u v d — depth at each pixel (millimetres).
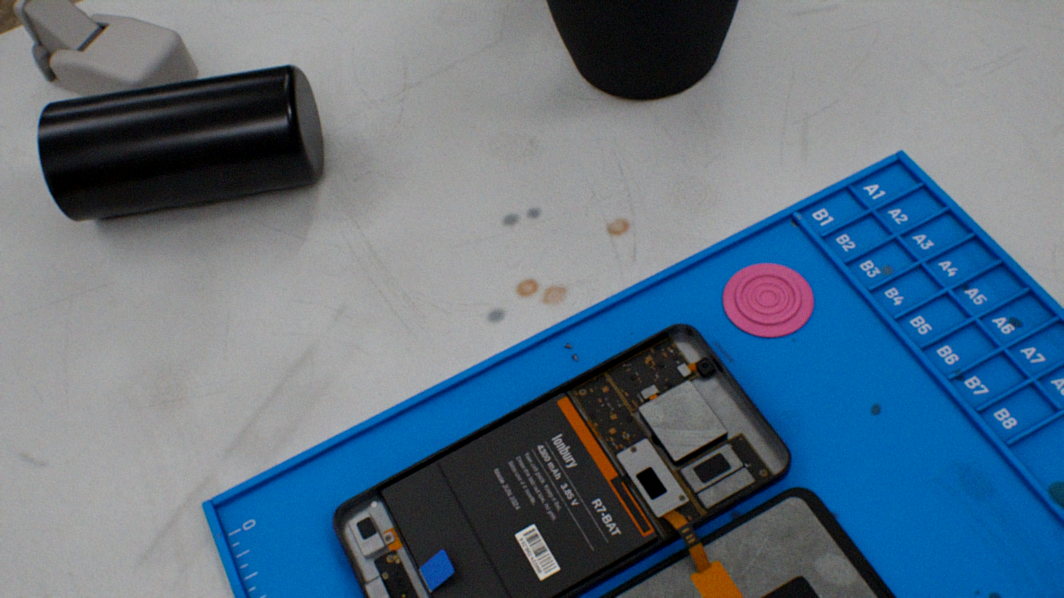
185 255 509
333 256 496
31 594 423
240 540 421
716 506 398
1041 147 475
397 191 512
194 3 610
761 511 397
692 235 475
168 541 428
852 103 504
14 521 442
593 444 415
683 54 488
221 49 586
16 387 480
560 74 540
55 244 524
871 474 401
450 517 407
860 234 460
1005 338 424
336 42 576
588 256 476
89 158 483
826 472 404
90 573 425
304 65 570
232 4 605
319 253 498
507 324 462
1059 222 453
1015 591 371
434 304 473
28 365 485
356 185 518
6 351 492
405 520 409
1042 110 487
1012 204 461
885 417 413
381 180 518
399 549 409
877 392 419
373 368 459
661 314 452
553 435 420
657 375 431
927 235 455
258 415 454
